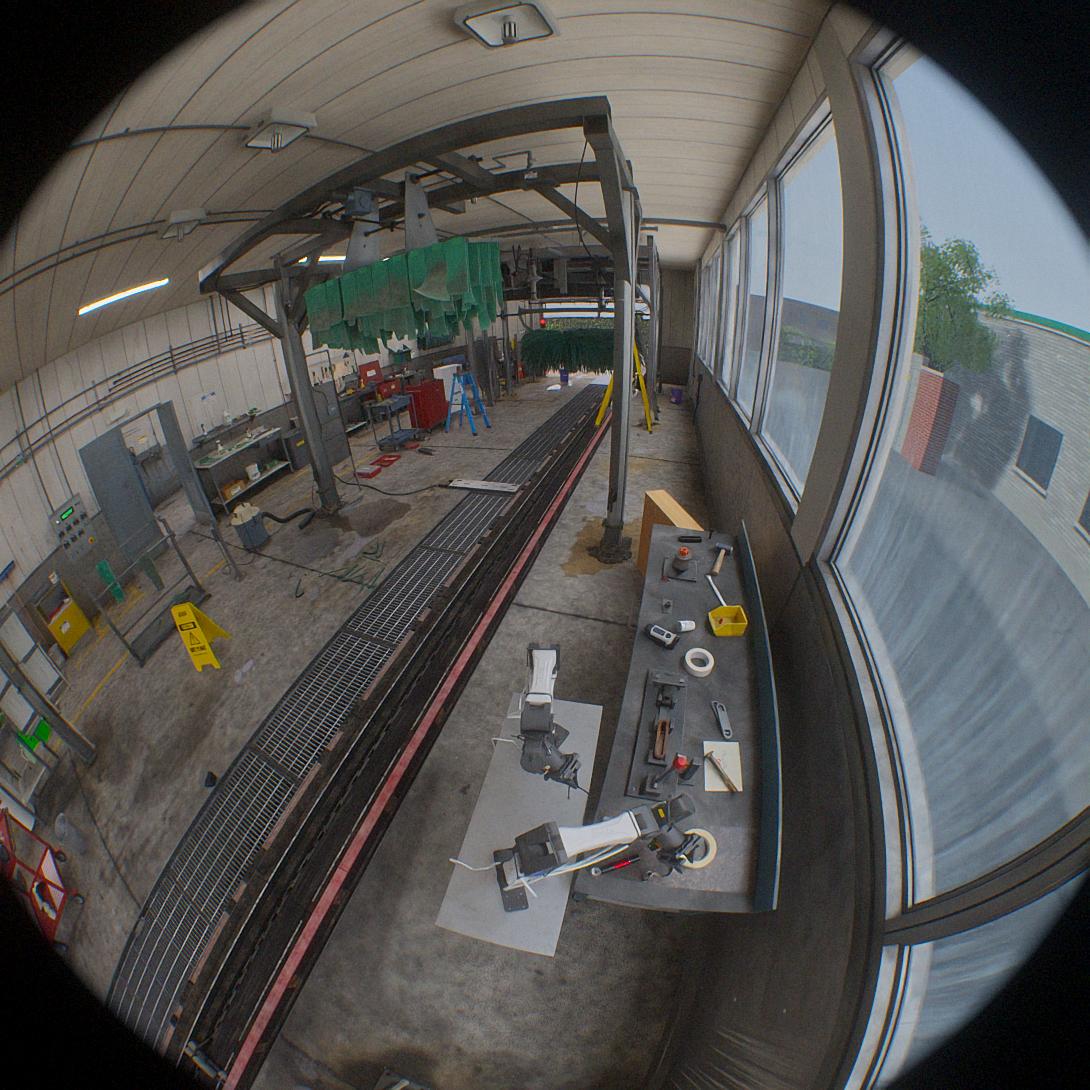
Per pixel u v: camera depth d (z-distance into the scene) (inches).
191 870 39.65
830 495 43.88
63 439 72.97
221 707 80.37
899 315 24.79
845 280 32.22
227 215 57.62
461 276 77.36
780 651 55.85
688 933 42.06
